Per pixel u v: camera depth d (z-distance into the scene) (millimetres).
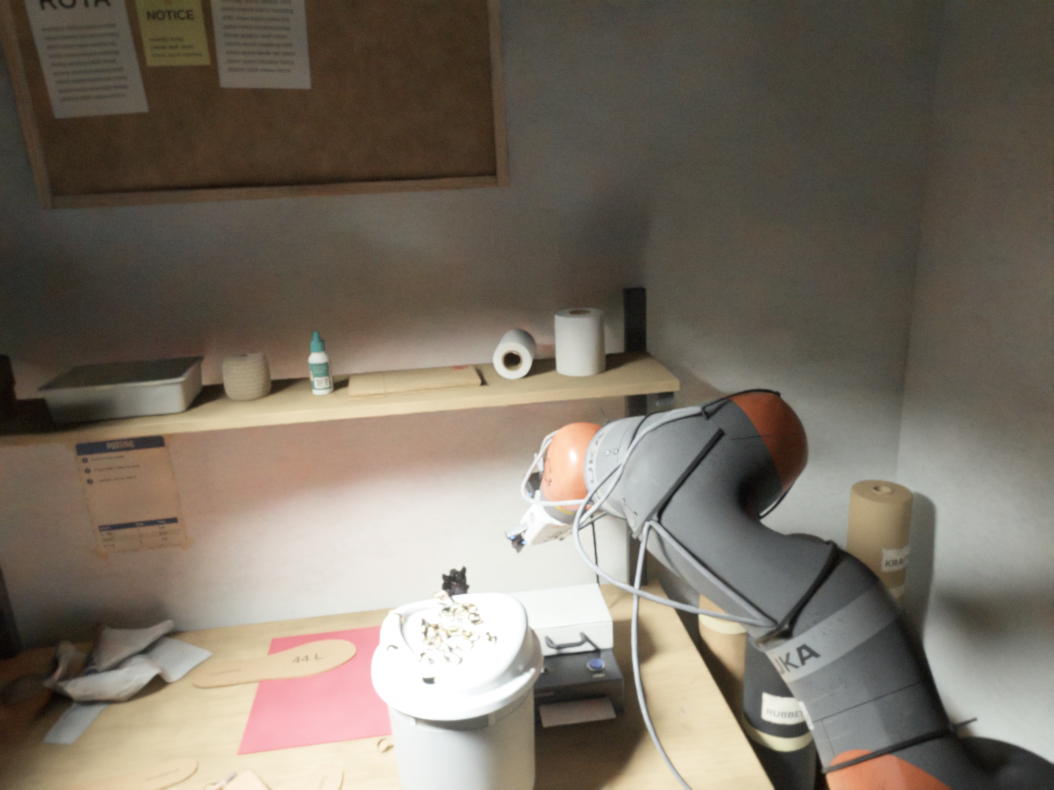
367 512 1624
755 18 1445
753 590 772
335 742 1301
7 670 1534
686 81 1461
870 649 733
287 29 1339
